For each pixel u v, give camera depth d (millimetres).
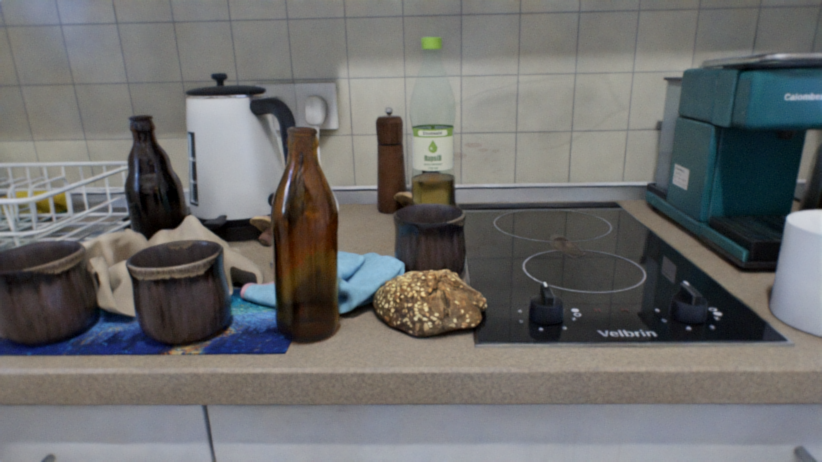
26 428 526
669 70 947
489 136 991
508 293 607
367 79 966
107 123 1003
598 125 980
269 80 971
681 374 465
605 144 990
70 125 1007
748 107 639
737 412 498
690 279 634
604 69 950
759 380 465
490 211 936
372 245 791
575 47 940
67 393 489
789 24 919
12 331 501
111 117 1000
